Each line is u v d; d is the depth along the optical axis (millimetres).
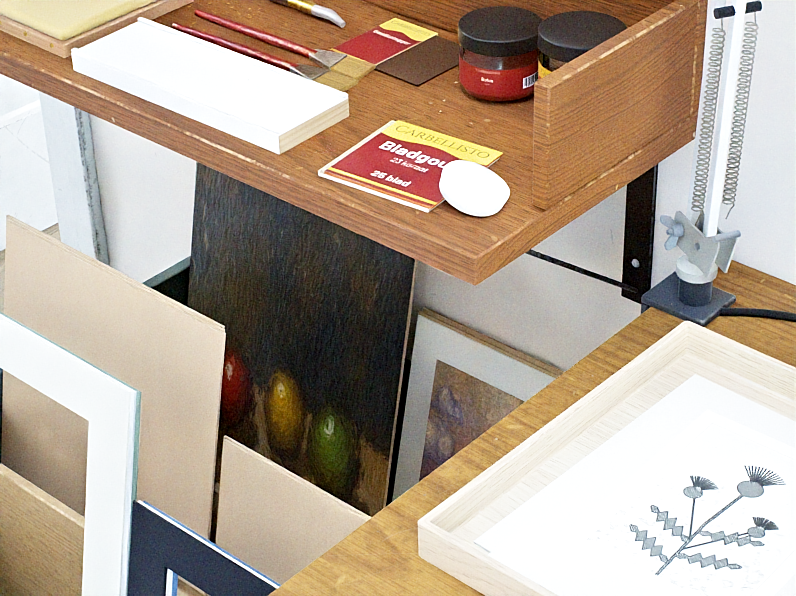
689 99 1379
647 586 1111
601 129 1295
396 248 1281
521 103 1418
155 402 1614
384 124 1395
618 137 1317
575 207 1306
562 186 1281
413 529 1176
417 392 1749
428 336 1721
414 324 1763
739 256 1440
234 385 1897
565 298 1600
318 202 1319
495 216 1274
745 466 1206
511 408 1673
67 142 2010
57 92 1493
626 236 1507
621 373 1264
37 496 1606
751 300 1390
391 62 1479
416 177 1312
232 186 1823
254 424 1891
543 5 1444
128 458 1490
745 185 1404
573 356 1627
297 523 1527
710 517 1164
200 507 1609
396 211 1284
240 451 1553
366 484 1800
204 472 1593
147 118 1421
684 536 1149
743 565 1124
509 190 1284
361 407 1777
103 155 2008
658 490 1188
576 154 1280
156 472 1639
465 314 1703
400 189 1298
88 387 1498
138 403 1465
